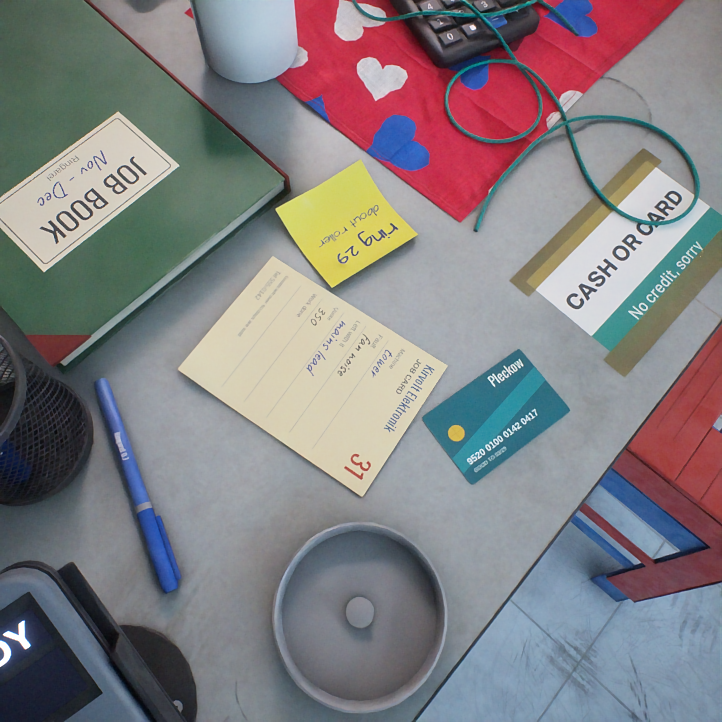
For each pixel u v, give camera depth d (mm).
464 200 474
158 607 370
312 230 461
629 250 463
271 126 496
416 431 411
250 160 460
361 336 433
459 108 505
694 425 811
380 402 416
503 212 472
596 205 476
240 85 510
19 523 385
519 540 388
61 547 381
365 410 414
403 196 476
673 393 826
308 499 394
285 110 502
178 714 297
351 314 438
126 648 286
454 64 517
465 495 397
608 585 1190
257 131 494
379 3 544
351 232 462
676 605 1221
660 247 464
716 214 476
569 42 533
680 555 915
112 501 391
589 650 1189
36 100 475
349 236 461
